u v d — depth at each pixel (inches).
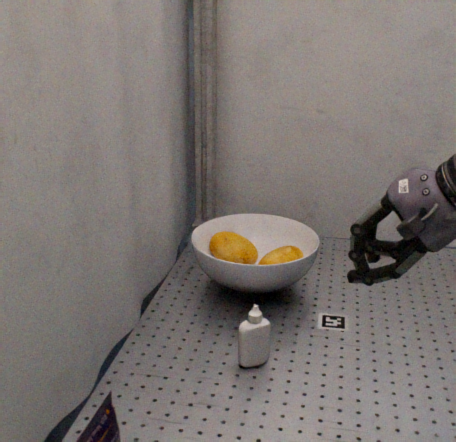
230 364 34.99
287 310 41.00
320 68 47.65
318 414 31.23
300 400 32.22
